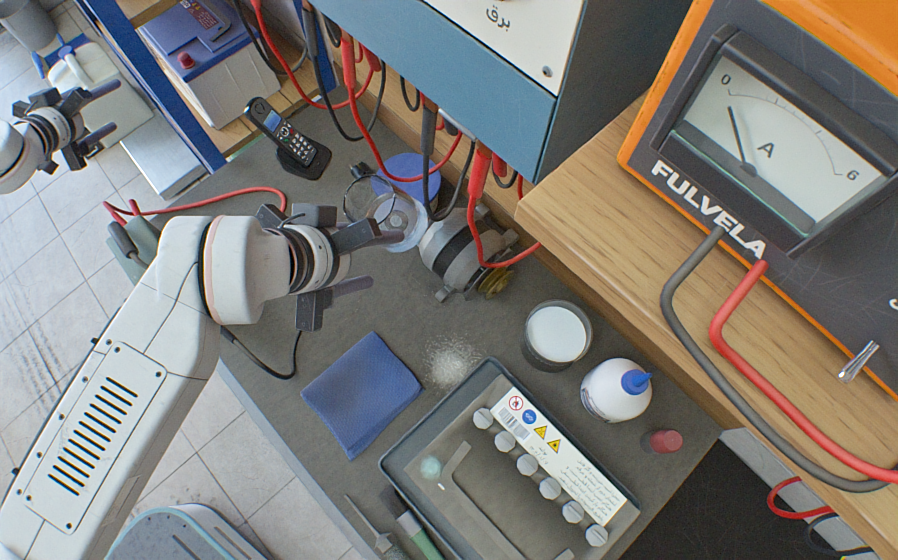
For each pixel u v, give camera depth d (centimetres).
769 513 77.4
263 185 95.5
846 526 68.2
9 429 156.6
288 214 92.9
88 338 170.2
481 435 60.8
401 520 70.0
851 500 19.9
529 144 32.2
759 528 76.5
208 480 151.6
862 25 13.0
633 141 23.5
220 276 34.0
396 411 78.1
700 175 19.9
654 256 24.7
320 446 76.5
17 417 158.4
